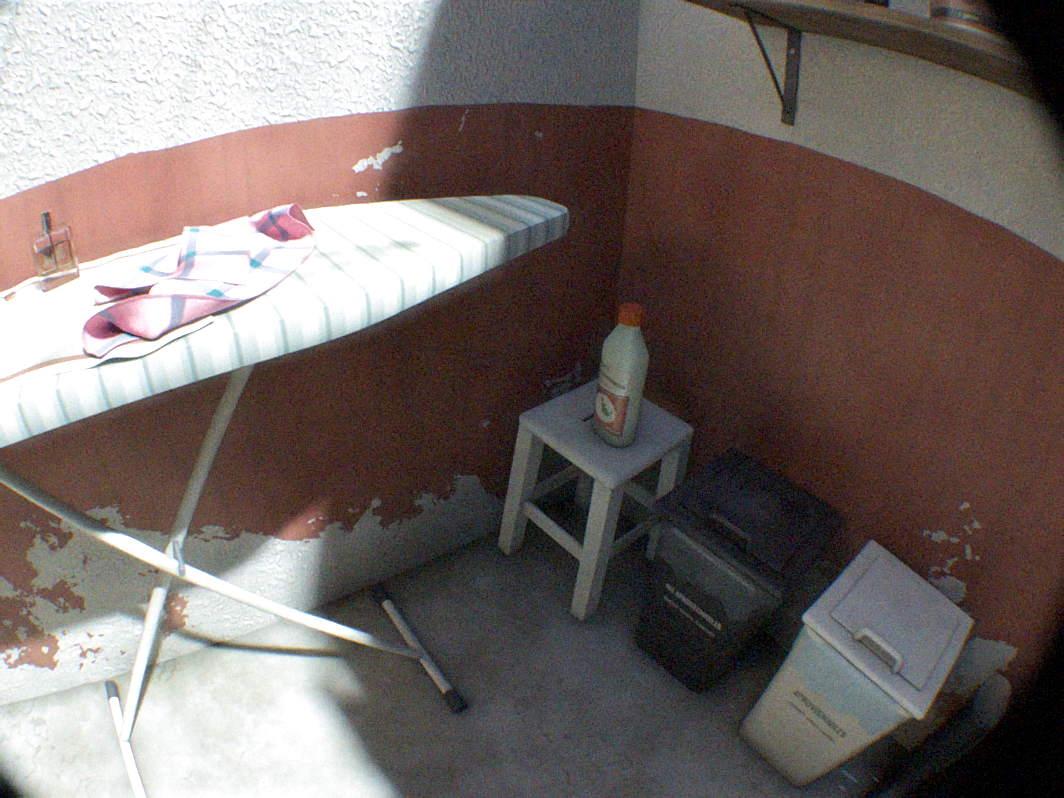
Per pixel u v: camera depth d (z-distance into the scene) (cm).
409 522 119.9
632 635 111.2
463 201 74.1
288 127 69.7
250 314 43.8
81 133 52.7
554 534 117.2
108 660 88.2
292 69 65.7
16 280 54.9
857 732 59.7
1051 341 46.0
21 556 69.0
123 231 62.5
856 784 70.3
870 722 56.7
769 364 94.3
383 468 108.6
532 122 91.3
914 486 72.1
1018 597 53.4
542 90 89.2
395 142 79.9
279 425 91.1
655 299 114.4
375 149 78.7
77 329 41.9
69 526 73.7
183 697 90.5
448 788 81.2
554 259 108.8
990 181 48.9
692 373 111.4
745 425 102.7
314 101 69.9
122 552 82.1
